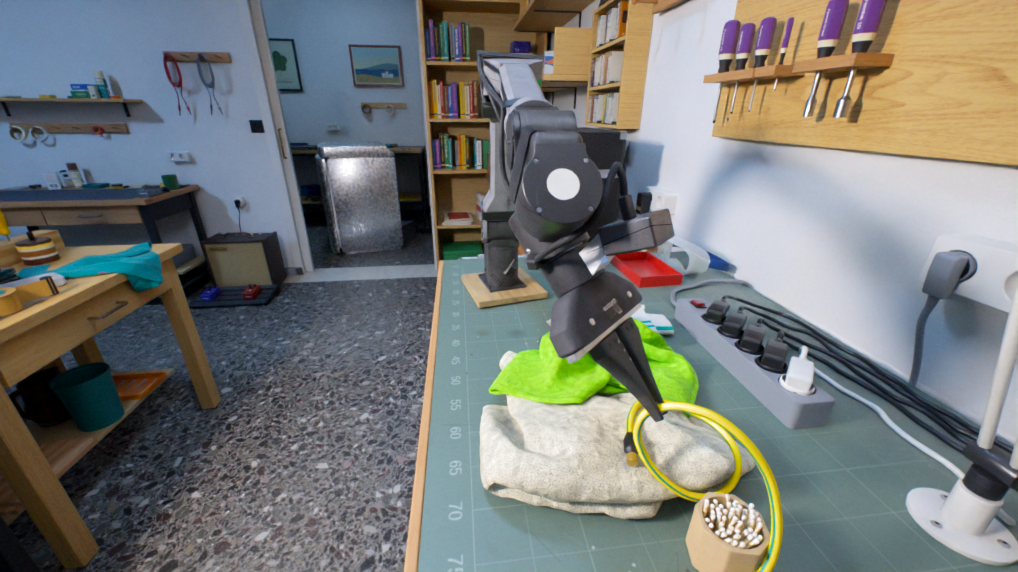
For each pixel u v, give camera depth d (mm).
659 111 1252
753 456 301
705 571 322
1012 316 287
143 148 2788
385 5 4302
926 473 419
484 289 808
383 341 2327
